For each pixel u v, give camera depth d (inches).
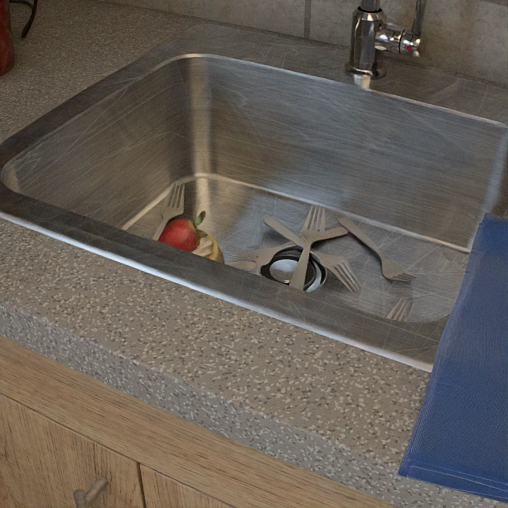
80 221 27.32
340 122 37.85
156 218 39.67
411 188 37.66
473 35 37.26
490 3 35.95
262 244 37.99
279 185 41.28
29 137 32.34
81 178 35.14
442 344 22.34
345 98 37.11
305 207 40.62
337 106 37.52
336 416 20.40
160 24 43.42
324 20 40.81
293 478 24.00
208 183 42.40
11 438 32.36
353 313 23.58
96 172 36.02
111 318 23.40
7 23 37.20
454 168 36.07
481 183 35.74
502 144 34.29
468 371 21.01
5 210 27.74
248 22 43.08
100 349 22.47
